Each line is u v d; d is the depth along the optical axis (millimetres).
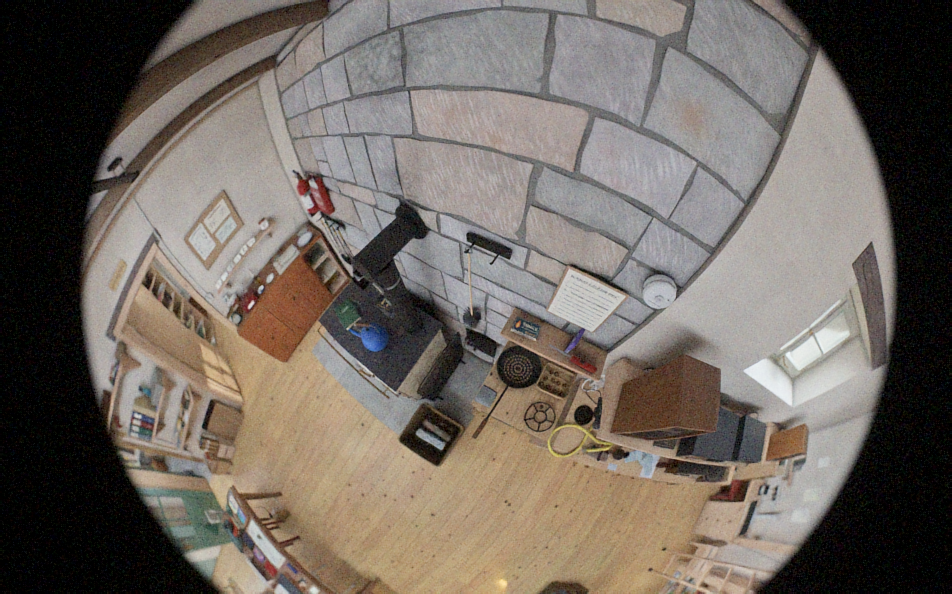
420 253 1137
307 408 1598
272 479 923
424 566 764
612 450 926
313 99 589
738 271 336
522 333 954
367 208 1112
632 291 639
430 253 1101
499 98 417
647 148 337
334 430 1536
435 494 1325
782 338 260
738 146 175
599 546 864
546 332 981
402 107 533
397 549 862
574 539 986
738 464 359
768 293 274
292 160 1143
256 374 1639
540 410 1117
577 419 1115
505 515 1224
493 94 418
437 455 1538
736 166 207
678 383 445
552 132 420
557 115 389
